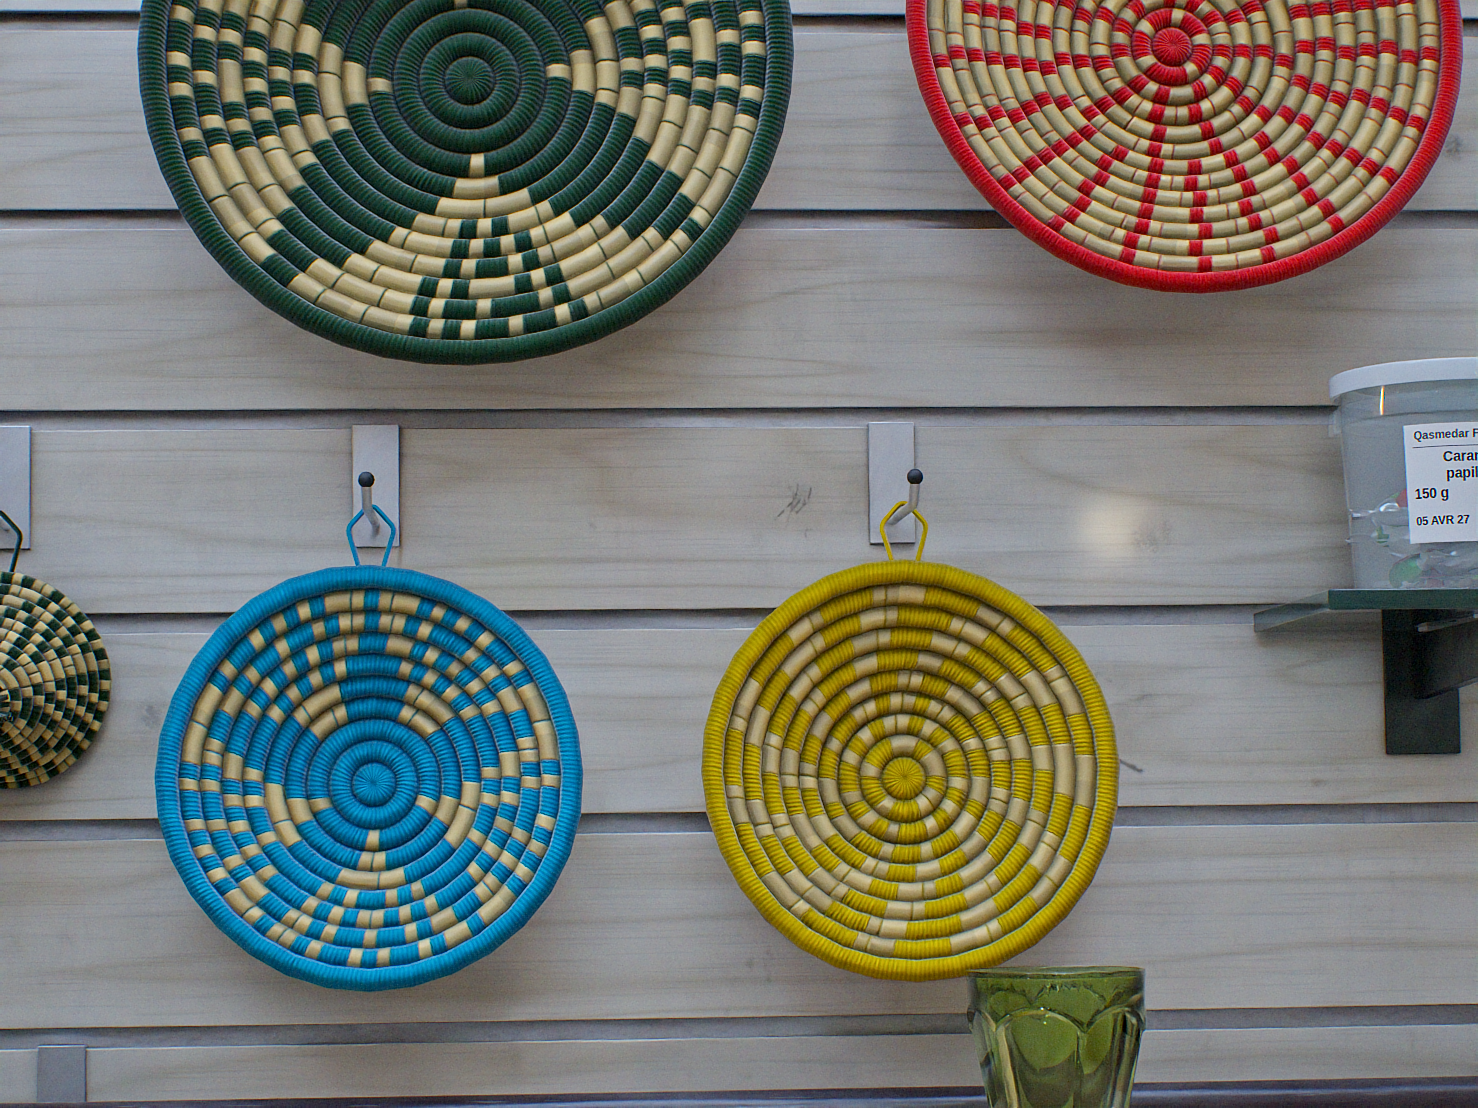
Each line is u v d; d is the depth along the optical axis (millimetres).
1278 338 1676
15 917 1603
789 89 1598
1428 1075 1644
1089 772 1583
